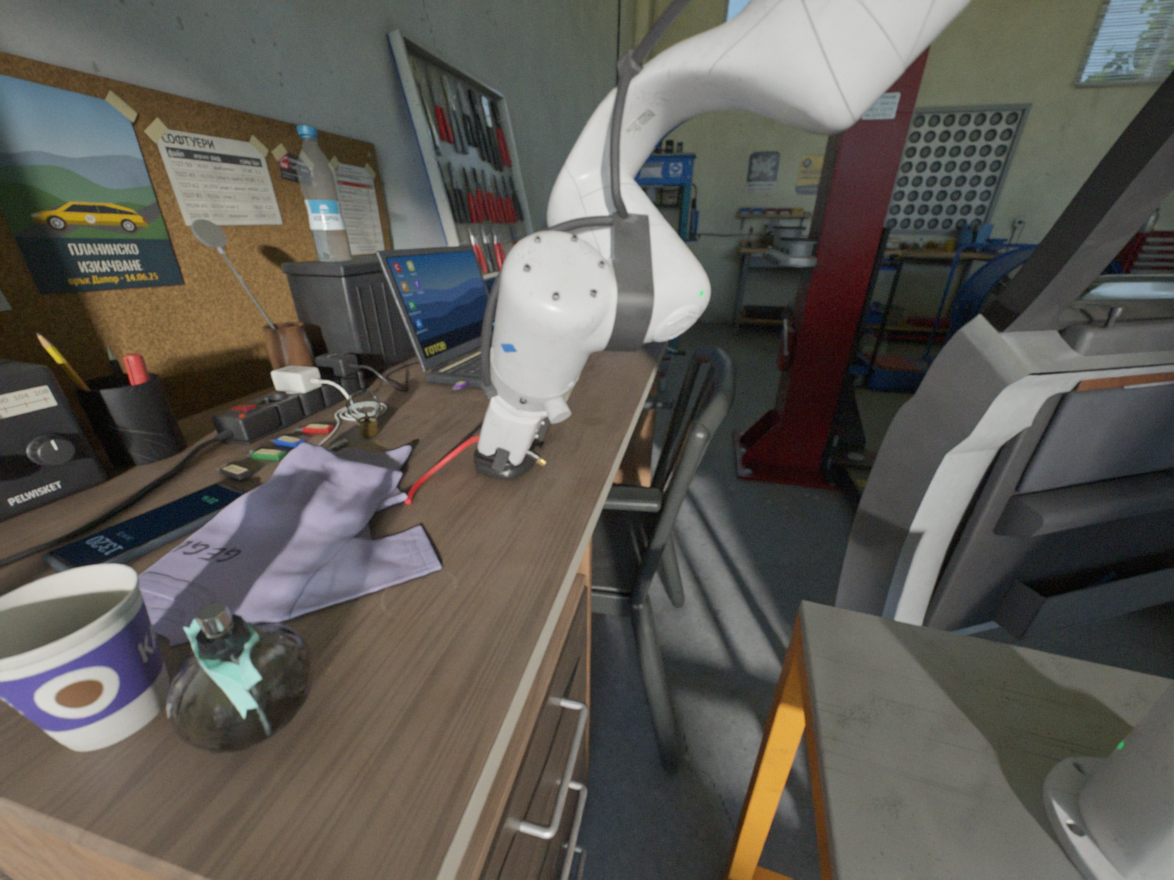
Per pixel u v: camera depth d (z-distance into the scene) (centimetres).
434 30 145.6
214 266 87.8
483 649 34.8
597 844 85.0
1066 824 30.3
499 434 41.3
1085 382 62.8
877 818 30.9
